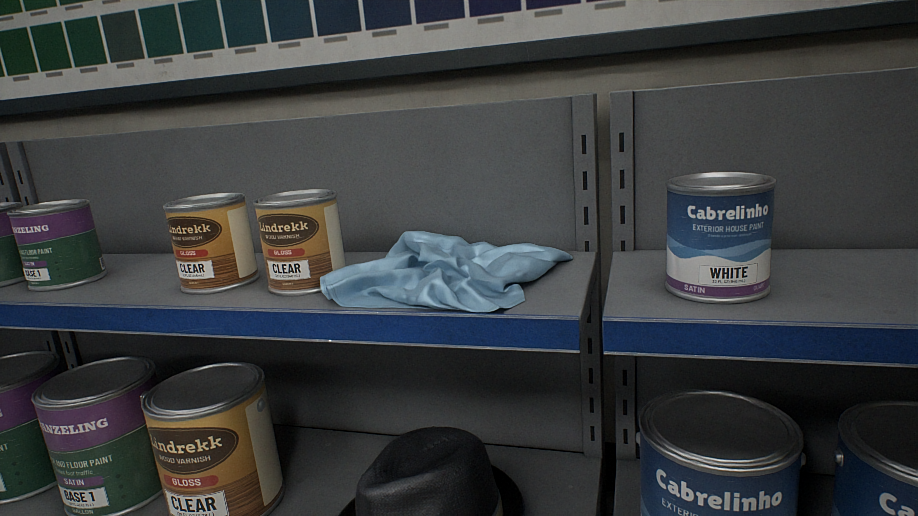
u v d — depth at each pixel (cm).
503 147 86.1
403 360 100.9
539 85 92.0
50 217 87.9
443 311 67.0
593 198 83.5
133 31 106.3
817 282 65.8
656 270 74.7
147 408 82.6
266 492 87.4
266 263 78.4
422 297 67.3
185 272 81.2
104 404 86.6
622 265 77.9
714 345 57.9
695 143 78.7
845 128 73.4
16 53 115.0
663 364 88.2
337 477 95.3
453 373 98.8
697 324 57.8
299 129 94.6
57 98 113.3
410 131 89.4
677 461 61.6
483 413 99.3
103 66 110.1
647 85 87.6
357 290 74.7
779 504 60.3
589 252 85.3
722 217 59.8
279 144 96.3
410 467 79.5
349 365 104.3
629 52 83.2
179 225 79.3
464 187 89.4
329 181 95.6
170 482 82.6
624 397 90.3
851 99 72.4
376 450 101.7
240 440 82.9
